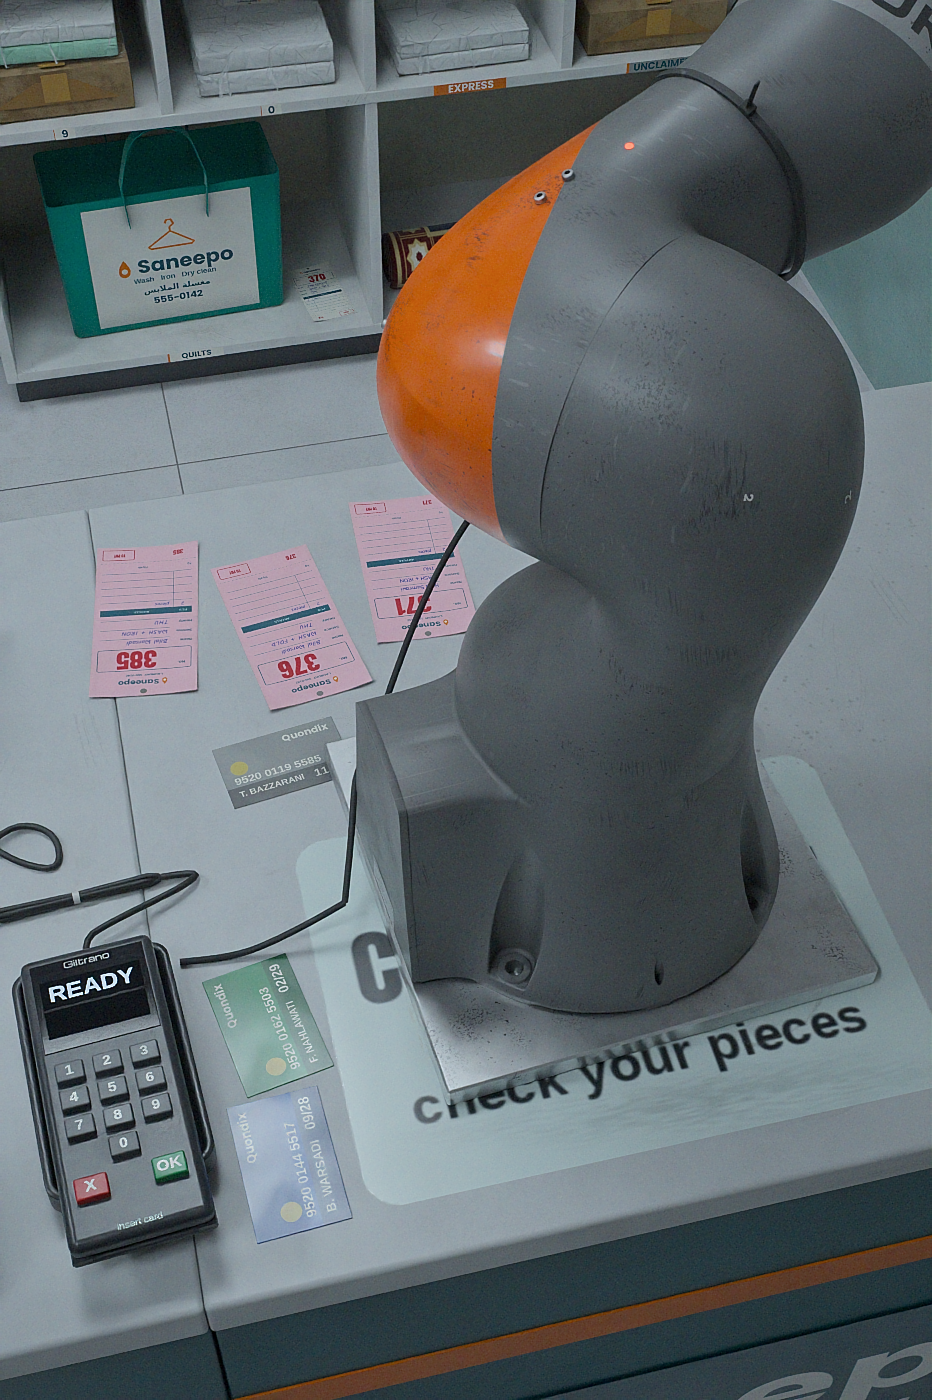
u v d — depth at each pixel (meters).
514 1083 1.027
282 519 1.351
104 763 1.191
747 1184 0.995
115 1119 0.959
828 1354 1.296
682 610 0.823
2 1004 1.066
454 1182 0.993
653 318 0.772
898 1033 1.059
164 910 1.113
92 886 1.124
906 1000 1.075
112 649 1.259
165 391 2.893
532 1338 1.134
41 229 3.024
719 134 0.834
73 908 1.113
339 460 2.785
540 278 0.795
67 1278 0.954
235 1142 1.007
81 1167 0.945
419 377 0.822
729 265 0.797
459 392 0.806
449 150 3.099
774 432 0.771
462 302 0.813
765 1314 1.209
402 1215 0.980
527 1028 1.039
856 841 1.154
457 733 0.990
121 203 2.672
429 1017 1.044
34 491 2.729
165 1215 0.928
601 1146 1.009
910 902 1.123
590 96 3.086
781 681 1.247
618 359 0.770
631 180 0.824
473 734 0.977
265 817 1.162
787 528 0.791
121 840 1.149
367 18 2.482
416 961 1.043
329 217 3.073
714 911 1.033
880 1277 1.208
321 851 1.144
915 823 1.165
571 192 0.823
